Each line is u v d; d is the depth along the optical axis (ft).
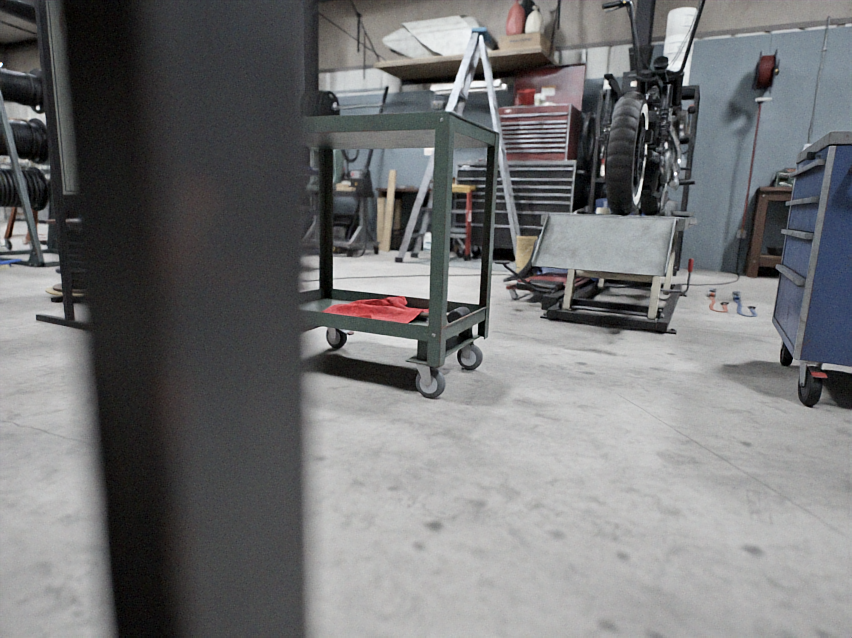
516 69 21.329
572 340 8.566
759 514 3.727
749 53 18.689
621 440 4.863
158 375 0.582
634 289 14.545
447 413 5.361
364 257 20.821
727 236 19.845
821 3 17.919
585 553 3.237
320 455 4.379
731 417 5.509
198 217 0.586
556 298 10.710
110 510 0.664
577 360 7.426
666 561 3.188
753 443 4.894
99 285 0.604
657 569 3.114
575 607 2.793
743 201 19.451
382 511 3.609
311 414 0.805
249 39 0.619
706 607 2.825
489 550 3.235
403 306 6.723
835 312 5.565
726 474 4.288
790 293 6.620
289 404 0.758
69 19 0.557
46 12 0.571
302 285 0.753
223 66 0.592
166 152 0.543
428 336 5.489
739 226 19.627
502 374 6.684
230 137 0.612
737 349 8.343
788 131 18.544
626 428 5.138
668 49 17.168
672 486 4.070
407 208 25.520
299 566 0.823
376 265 18.217
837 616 2.792
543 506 3.736
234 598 0.705
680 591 2.938
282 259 0.711
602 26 20.933
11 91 15.989
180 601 0.632
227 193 0.617
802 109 18.278
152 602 0.655
